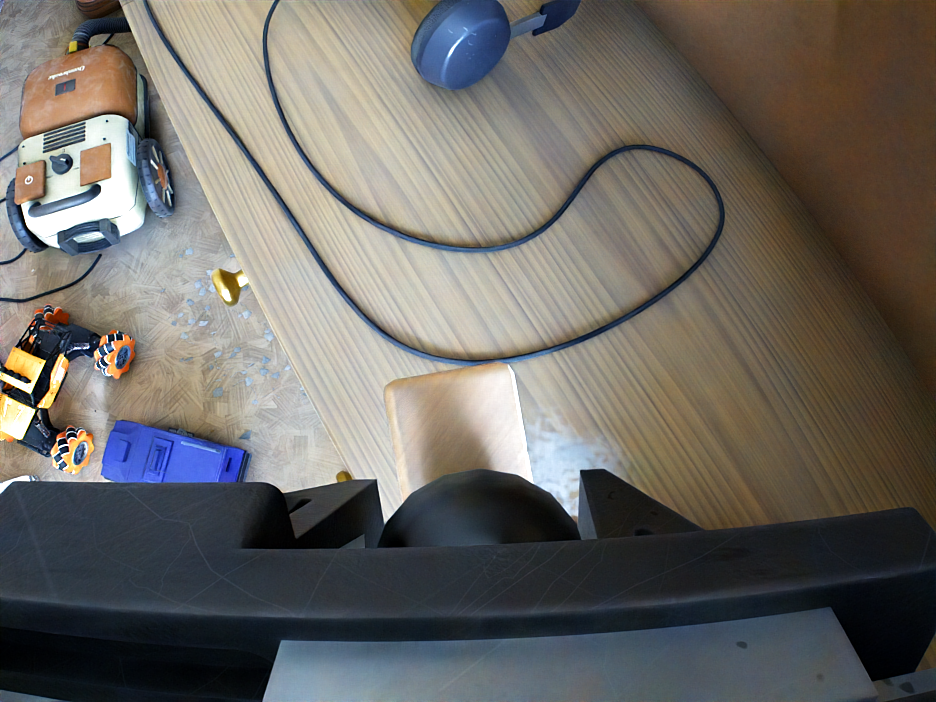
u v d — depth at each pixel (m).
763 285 0.378
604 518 0.087
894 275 0.355
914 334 0.360
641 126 0.404
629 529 0.084
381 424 0.333
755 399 0.355
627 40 0.426
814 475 0.345
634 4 0.438
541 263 0.368
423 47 0.350
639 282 0.370
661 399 0.350
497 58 0.384
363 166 0.376
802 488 0.342
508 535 0.075
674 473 0.339
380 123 0.386
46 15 1.348
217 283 0.426
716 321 0.367
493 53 0.374
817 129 0.355
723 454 0.344
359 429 0.331
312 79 0.393
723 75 0.403
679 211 0.387
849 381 0.364
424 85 0.398
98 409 1.091
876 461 0.351
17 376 0.906
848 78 0.314
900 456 0.353
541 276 0.365
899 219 0.332
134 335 1.137
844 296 0.381
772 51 0.353
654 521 0.085
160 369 1.123
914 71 0.274
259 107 0.383
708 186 0.395
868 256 0.368
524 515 0.077
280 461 1.097
